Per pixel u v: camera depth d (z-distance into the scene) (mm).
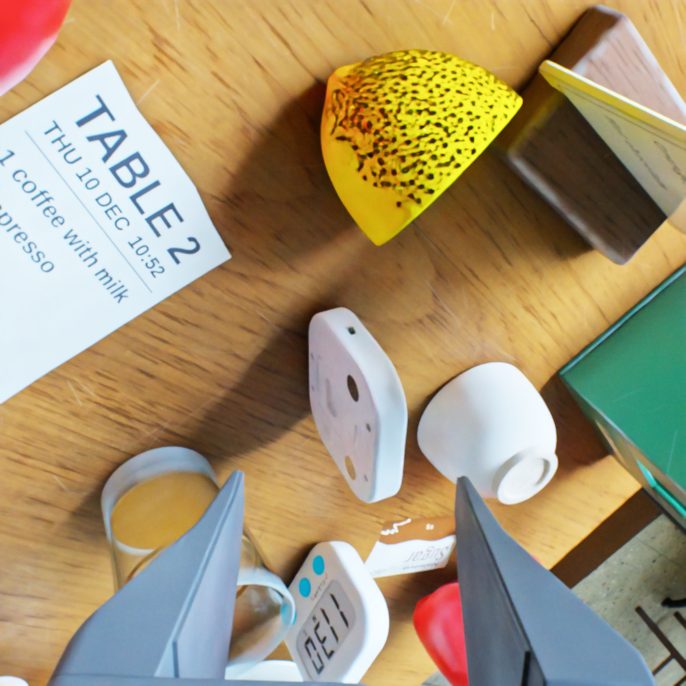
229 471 320
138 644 140
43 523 291
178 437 295
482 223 298
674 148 216
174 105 217
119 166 220
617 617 2862
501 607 158
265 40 218
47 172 212
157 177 227
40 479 278
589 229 301
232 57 217
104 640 141
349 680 349
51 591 316
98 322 248
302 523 364
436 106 204
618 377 361
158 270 246
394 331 313
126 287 245
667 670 3609
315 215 261
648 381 353
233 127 229
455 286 313
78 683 130
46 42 138
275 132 236
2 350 239
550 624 147
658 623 3122
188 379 280
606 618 2816
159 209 233
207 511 185
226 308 268
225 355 281
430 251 295
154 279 248
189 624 150
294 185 251
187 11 204
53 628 330
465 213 291
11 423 258
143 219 233
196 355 275
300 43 223
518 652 145
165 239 240
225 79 219
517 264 321
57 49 196
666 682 3731
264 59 221
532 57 262
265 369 294
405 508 396
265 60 221
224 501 190
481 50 251
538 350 364
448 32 242
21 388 250
